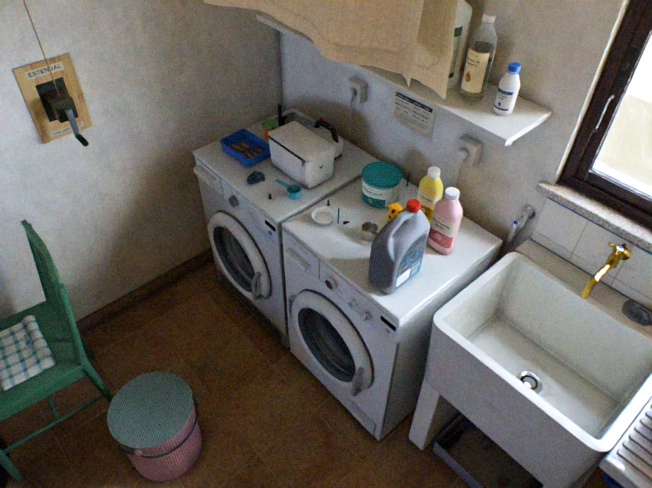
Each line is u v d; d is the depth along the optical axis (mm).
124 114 2167
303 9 609
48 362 1962
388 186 1934
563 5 1442
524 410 1484
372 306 1725
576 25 1440
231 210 2266
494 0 1587
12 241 2132
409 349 1850
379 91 2147
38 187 2085
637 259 1618
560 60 1519
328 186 2120
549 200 1762
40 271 2070
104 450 2204
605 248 1685
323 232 1927
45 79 1883
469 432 2232
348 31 561
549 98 1598
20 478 2107
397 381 1953
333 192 2121
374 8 542
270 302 2421
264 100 2638
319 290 1982
